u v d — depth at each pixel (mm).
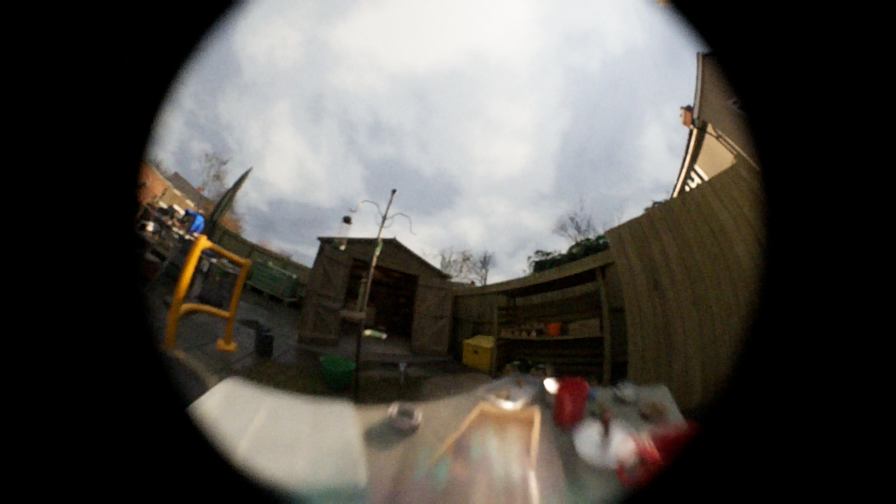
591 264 1209
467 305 3738
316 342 1584
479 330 3100
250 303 1468
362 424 134
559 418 134
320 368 1017
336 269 2378
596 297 1384
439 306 3350
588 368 1025
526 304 2460
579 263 1896
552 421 143
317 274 1993
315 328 1668
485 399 288
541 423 148
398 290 6463
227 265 793
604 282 1375
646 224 650
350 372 958
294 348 1121
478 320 3191
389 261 3292
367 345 2603
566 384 206
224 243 2044
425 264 3815
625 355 779
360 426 127
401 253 3540
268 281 2815
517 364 1592
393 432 137
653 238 578
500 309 2276
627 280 714
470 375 1804
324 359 955
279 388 381
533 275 2570
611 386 594
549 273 2313
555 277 1537
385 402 859
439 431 161
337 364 1065
